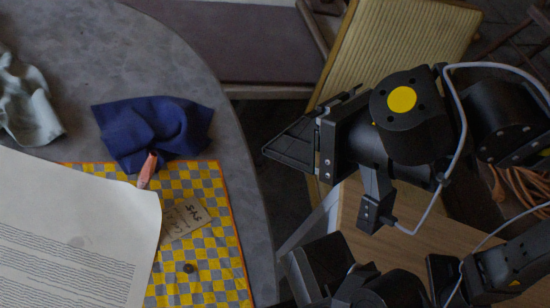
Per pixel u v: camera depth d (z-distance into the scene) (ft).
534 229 1.734
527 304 2.346
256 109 4.948
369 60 3.810
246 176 2.784
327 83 4.036
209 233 2.575
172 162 2.813
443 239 2.589
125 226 2.579
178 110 2.904
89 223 2.578
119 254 2.491
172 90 3.114
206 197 2.695
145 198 2.561
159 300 2.365
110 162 2.796
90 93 3.070
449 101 1.226
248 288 2.408
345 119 1.555
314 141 1.683
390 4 3.462
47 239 2.522
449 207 5.580
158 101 3.053
